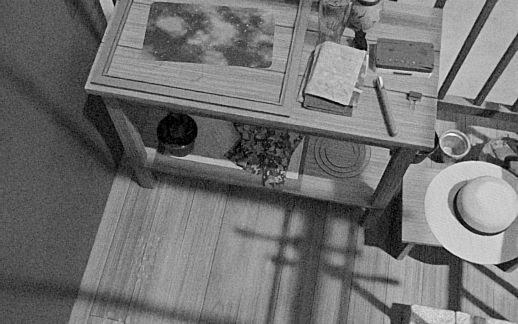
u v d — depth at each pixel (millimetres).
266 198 2163
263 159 2003
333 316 1985
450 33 3049
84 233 1966
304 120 1505
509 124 2310
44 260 1678
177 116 1912
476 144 2271
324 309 1995
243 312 1986
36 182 1540
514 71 2955
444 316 1873
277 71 1569
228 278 2035
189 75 1557
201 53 1586
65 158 1701
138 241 2086
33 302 1652
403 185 1932
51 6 1453
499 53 3001
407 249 1956
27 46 1370
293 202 2158
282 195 2169
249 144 1994
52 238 1707
